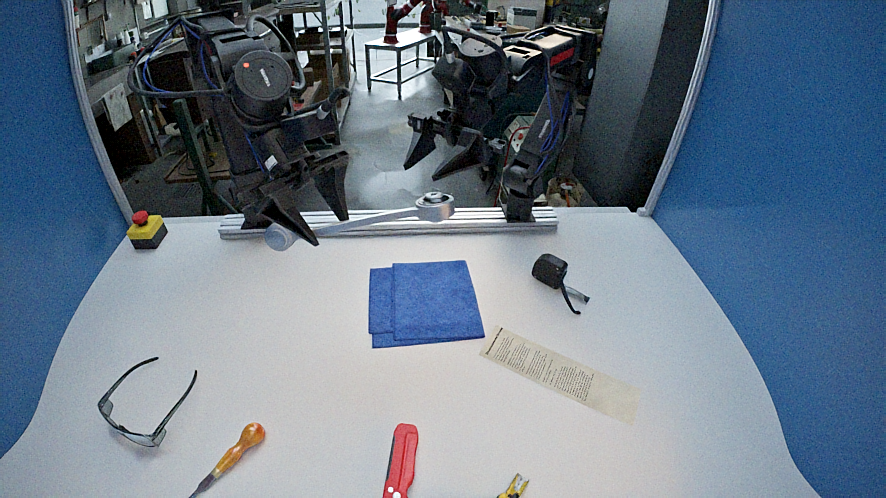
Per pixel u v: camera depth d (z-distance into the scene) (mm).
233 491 417
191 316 647
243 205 391
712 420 487
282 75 370
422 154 540
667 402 524
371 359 596
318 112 364
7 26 367
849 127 314
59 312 569
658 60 1650
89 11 2075
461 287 716
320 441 485
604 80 2155
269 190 395
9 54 374
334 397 540
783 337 492
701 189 737
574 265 781
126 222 833
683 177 796
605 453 469
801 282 458
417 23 7981
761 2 442
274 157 417
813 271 426
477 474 455
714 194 696
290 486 432
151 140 3128
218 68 401
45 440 378
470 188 2499
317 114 367
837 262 358
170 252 786
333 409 525
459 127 509
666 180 861
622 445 476
